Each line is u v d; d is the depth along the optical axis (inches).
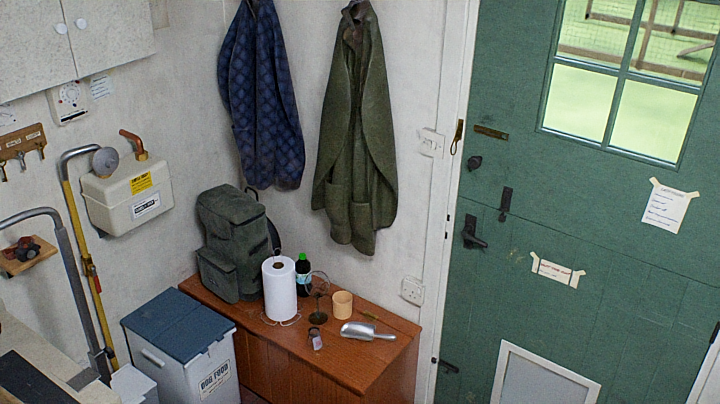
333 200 90.62
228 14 94.56
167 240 100.95
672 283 71.33
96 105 82.48
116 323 97.84
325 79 88.76
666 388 77.77
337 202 90.59
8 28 63.80
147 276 99.91
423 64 78.21
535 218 78.30
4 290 80.41
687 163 64.69
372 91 79.69
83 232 87.33
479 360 94.95
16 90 66.52
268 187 99.07
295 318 98.88
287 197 105.09
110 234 91.25
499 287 86.50
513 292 85.44
